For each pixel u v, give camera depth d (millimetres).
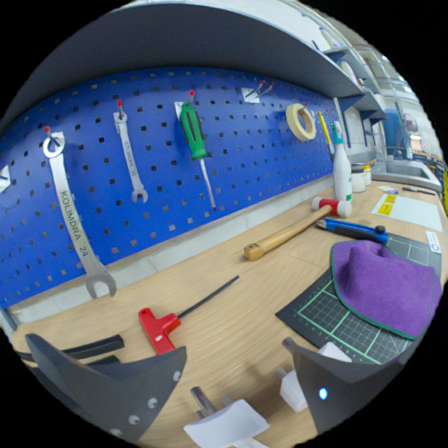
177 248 382
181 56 233
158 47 184
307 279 227
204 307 230
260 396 97
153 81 243
